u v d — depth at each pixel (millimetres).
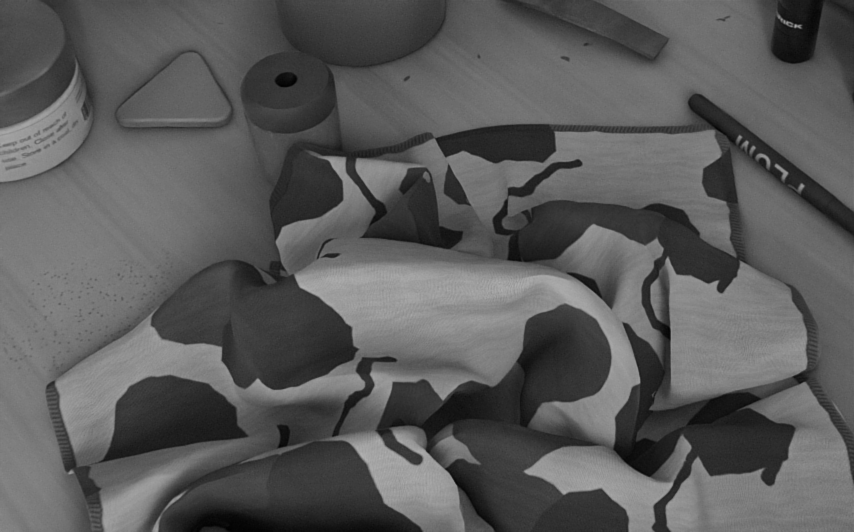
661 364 470
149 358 459
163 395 457
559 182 536
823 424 453
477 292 444
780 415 456
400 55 588
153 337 462
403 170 504
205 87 571
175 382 459
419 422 419
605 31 590
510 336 464
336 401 443
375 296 444
